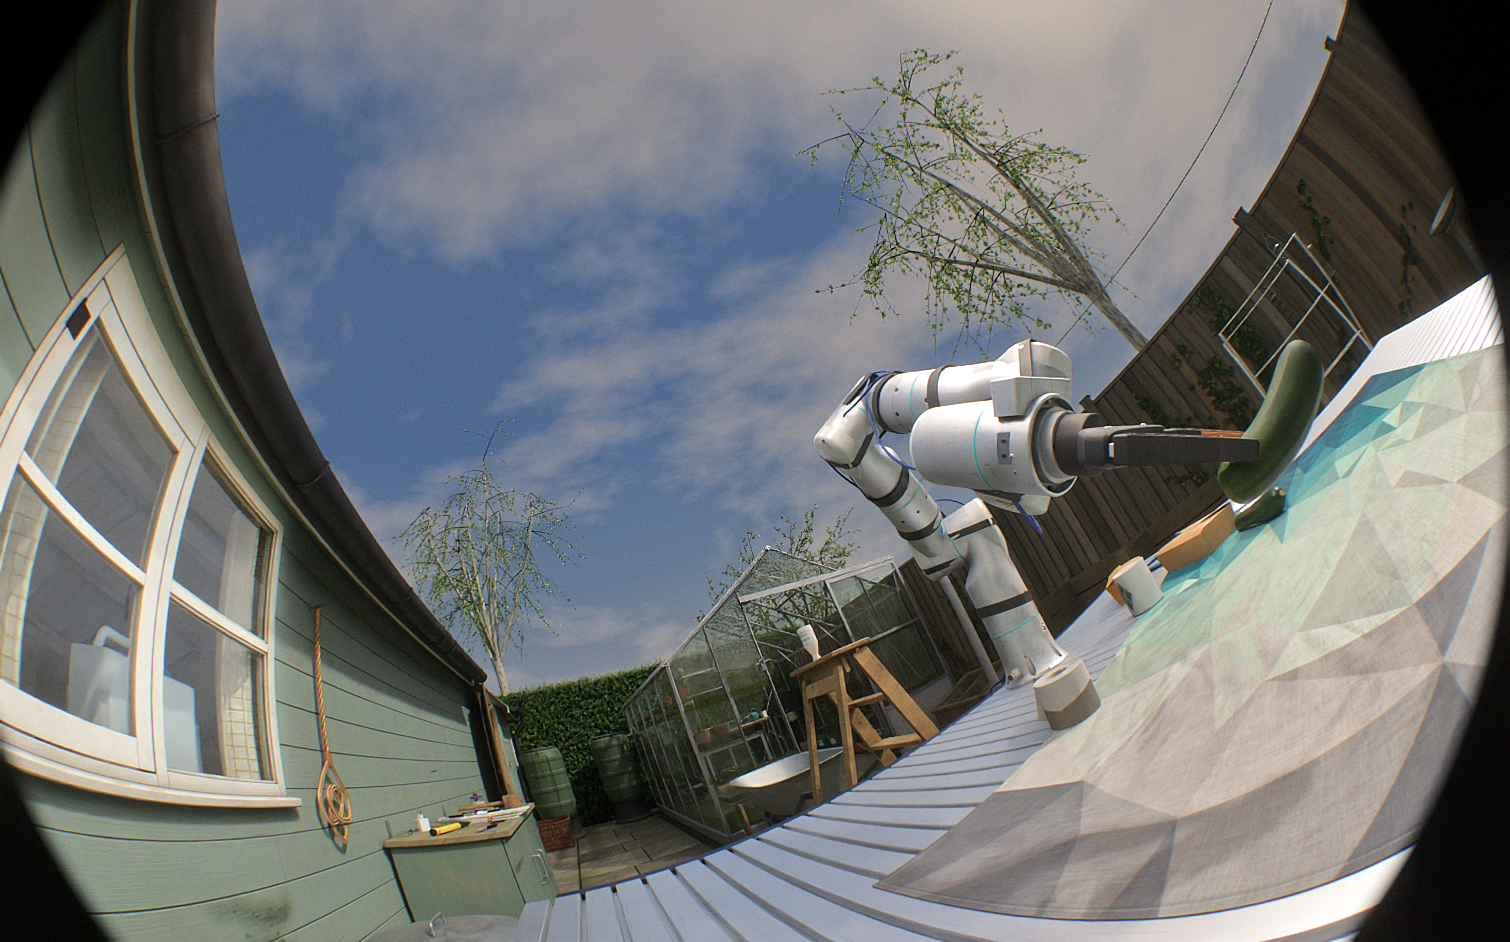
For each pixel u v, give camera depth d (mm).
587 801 4718
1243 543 431
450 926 557
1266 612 218
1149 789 167
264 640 635
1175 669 304
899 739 1453
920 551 934
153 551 306
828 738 4913
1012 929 126
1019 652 751
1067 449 310
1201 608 384
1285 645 151
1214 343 1678
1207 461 171
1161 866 92
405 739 1377
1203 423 1831
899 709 1341
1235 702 163
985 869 209
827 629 5921
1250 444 142
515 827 1096
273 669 629
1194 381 1865
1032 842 208
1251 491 146
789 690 6008
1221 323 1594
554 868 2660
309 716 726
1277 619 189
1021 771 351
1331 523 186
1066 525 2902
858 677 4910
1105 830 162
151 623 263
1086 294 3816
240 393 511
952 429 437
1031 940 107
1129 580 628
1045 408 348
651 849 2896
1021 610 778
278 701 609
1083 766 272
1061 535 2943
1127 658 454
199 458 475
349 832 651
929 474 493
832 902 275
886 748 1467
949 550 908
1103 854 140
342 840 570
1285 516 335
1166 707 252
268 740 510
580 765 5007
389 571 1172
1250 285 1330
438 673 2261
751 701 6362
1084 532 2754
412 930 495
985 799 335
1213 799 104
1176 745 187
